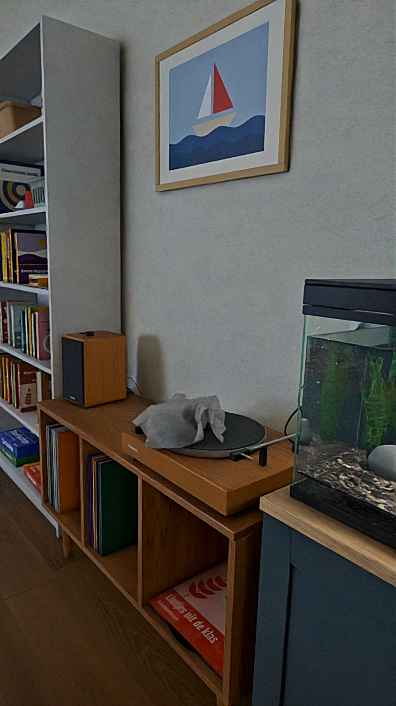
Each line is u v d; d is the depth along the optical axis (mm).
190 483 1047
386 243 1064
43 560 1816
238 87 1336
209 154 1461
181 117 1543
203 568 1415
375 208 1076
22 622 1507
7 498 2268
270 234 1325
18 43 1781
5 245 2218
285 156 1238
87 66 1719
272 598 891
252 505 1049
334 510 811
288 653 884
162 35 1608
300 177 1227
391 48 1012
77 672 1332
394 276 1057
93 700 1249
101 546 1487
